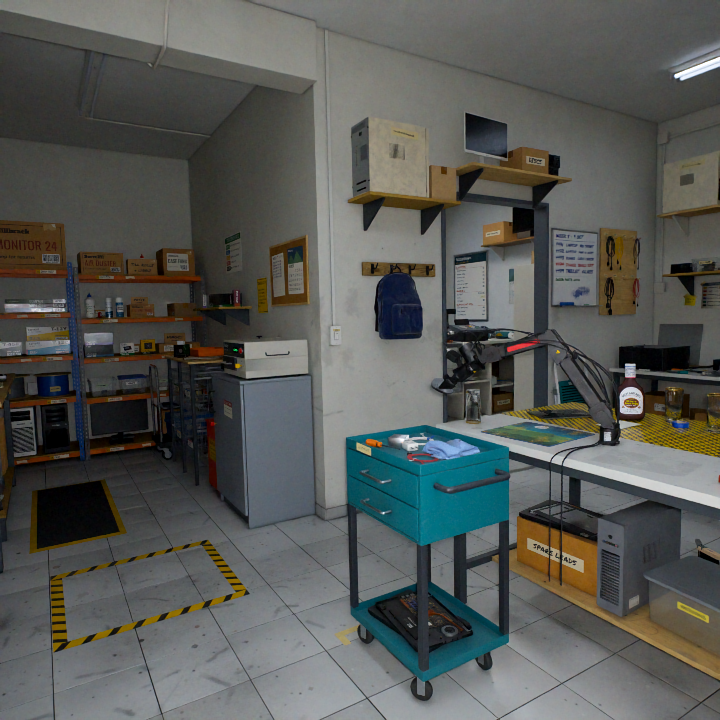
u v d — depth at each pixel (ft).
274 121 11.943
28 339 15.722
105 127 15.253
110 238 17.474
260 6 9.425
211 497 12.478
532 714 5.550
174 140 16.506
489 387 19.572
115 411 16.768
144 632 7.163
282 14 9.640
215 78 12.292
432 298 12.025
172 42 8.716
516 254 21.002
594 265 14.816
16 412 15.148
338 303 10.802
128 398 16.541
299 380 10.927
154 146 17.035
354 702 5.782
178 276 17.090
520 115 13.086
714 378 13.017
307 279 10.913
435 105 11.750
